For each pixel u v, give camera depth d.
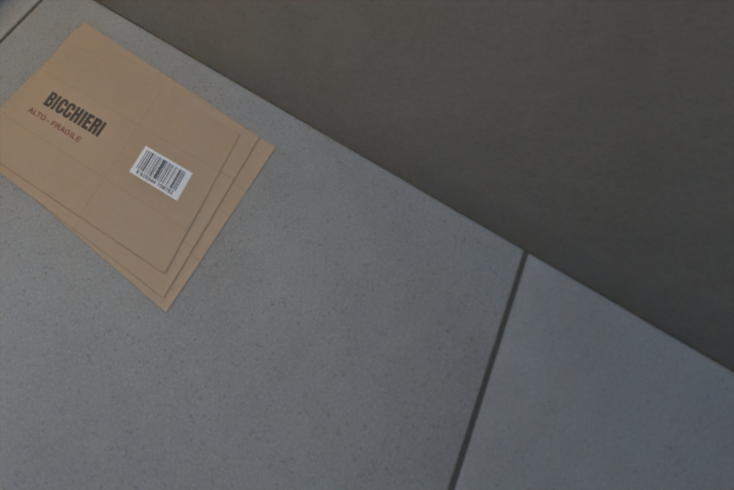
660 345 0.645
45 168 0.785
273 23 0.666
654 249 0.548
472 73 0.512
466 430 0.612
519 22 0.432
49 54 0.925
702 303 0.568
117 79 0.862
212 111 0.830
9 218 0.772
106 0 0.955
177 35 0.880
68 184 0.770
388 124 0.683
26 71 0.908
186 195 0.752
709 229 0.479
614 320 0.662
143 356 0.668
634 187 0.496
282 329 0.676
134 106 0.834
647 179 0.478
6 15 0.977
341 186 0.772
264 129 0.827
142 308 0.698
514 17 0.431
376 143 0.742
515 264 0.703
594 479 0.581
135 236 0.725
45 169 0.785
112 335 0.682
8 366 0.670
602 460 0.589
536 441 0.602
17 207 0.780
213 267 0.721
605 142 0.475
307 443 0.612
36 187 0.771
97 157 0.790
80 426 0.632
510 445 0.601
